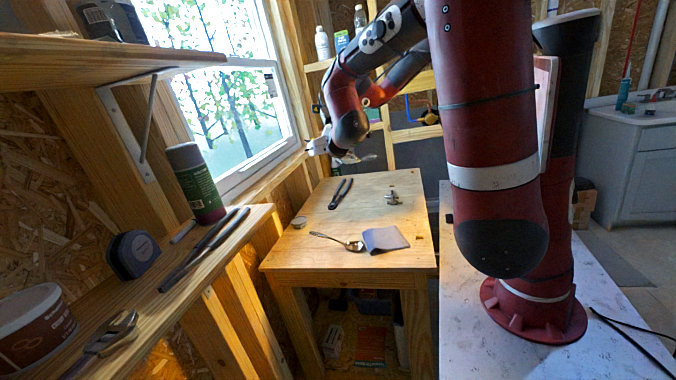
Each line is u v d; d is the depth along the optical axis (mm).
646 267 1557
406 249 830
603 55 1863
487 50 260
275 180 1065
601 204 1928
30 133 484
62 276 509
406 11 443
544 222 338
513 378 487
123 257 417
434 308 1581
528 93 273
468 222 353
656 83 1890
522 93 268
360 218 1069
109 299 400
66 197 525
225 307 825
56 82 368
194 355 780
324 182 1544
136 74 434
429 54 883
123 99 573
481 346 551
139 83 538
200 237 535
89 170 552
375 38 493
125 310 351
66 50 263
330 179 1572
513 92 267
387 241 877
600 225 1959
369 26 509
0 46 220
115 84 467
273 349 942
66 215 523
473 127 292
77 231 538
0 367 290
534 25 396
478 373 506
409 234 901
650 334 510
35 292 335
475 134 294
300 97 1400
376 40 502
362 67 567
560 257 499
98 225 574
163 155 616
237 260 799
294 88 1375
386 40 492
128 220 594
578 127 420
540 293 524
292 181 1408
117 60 318
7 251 444
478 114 284
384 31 480
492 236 335
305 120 1440
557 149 430
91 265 555
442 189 1251
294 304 965
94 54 287
